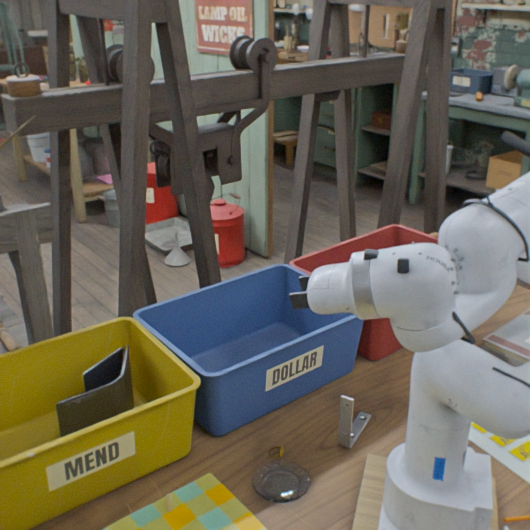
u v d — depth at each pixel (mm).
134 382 1195
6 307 1665
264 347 1331
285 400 1153
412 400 825
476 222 718
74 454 892
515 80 4026
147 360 1129
